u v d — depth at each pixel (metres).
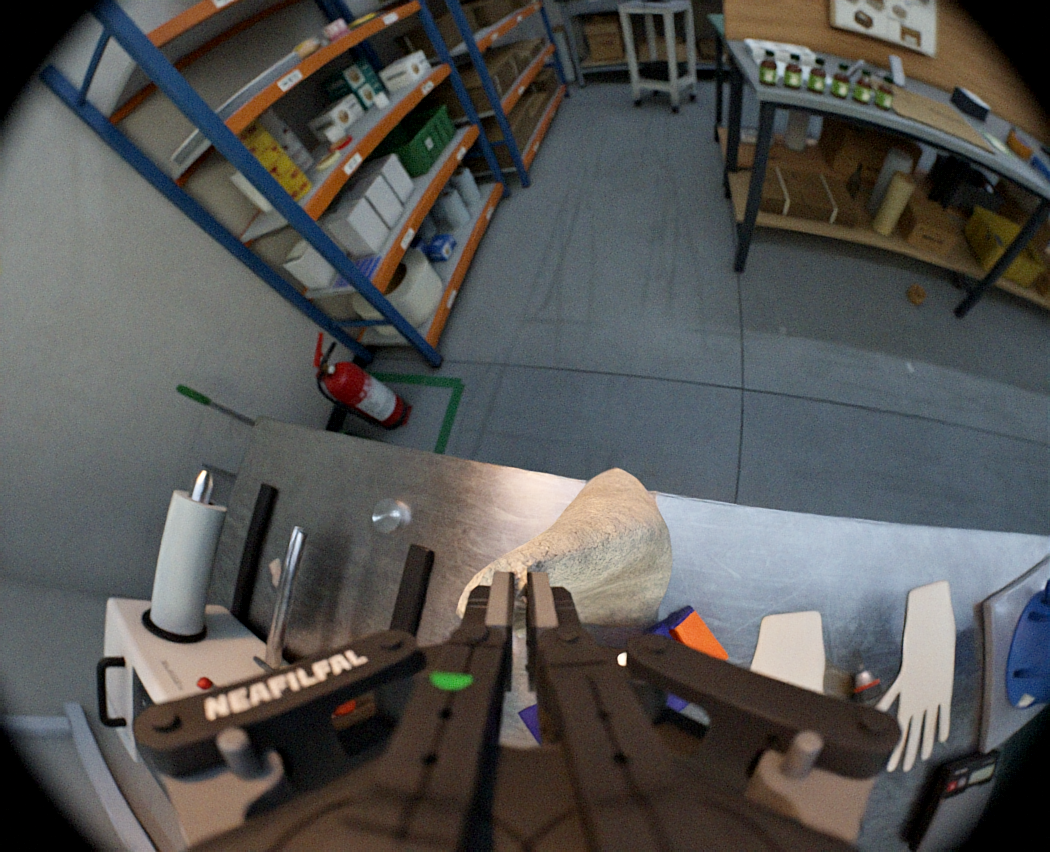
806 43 0.638
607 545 0.178
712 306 1.288
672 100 1.755
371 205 1.108
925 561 0.243
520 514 0.405
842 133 0.978
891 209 0.874
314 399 1.435
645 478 1.148
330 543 0.463
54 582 0.436
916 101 0.446
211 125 0.461
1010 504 0.624
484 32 1.215
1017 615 0.148
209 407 0.981
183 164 0.587
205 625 0.370
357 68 0.951
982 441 0.750
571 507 0.281
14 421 0.354
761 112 0.678
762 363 1.156
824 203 1.037
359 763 0.050
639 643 0.070
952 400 0.847
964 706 0.151
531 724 0.251
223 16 0.391
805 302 1.176
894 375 0.970
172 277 0.766
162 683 0.208
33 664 0.197
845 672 0.239
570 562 0.150
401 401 1.479
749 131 1.327
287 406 1.306
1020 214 0.603
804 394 1.072
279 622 0.350
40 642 0.255
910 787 0.139
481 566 0.395
